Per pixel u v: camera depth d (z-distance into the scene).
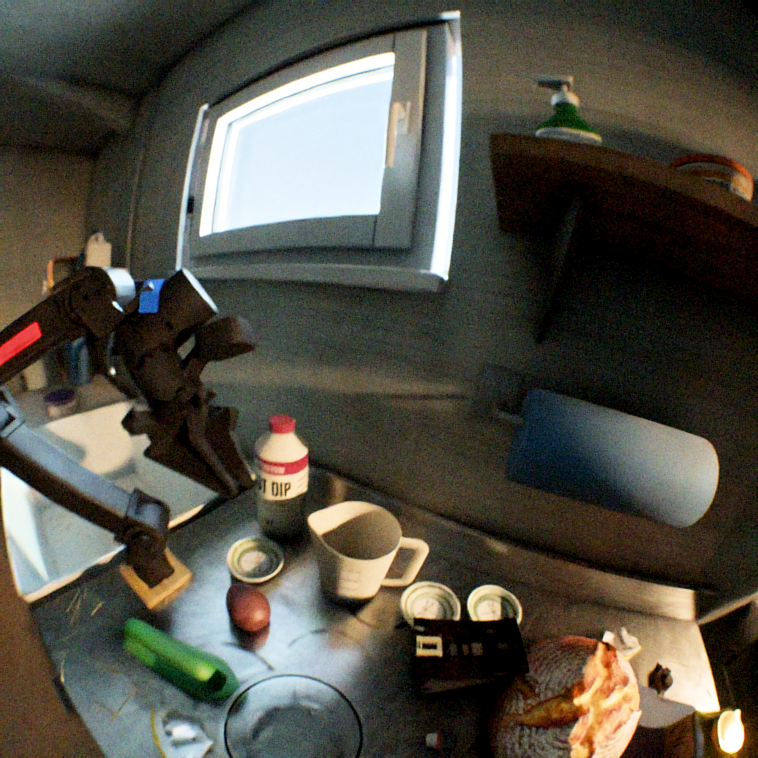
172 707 0.172
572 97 0.153
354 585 0.341
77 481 0.256
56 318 0.192
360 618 0.351
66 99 0.504
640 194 0.120
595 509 0.340
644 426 0.211
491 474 0.428
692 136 0.122
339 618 0.349
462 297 0.396
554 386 0.352
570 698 0.136
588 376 0.322
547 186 0.177
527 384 0.373
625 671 0.136
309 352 0.563
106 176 1.090
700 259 0.145
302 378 0.587
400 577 0.431
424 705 0.220
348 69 0.382
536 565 0.385
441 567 0.453
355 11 0.299
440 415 0.455
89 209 1.332
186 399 0.234
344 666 0.276
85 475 0.274
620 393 0.299
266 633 0.309
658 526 0.275
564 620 0.311
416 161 0.375
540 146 0.137
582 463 0.228
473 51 0.251
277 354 0.609
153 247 0.830
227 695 0.194
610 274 0.274
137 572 0.311
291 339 0.580
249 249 0.593
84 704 0.125
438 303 0.417
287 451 0.439
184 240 0.753
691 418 0.235
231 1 0.362
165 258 0.793
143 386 0.231
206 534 0.466
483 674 0.198
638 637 0.227
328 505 0.599
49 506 0.671
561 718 0.122
